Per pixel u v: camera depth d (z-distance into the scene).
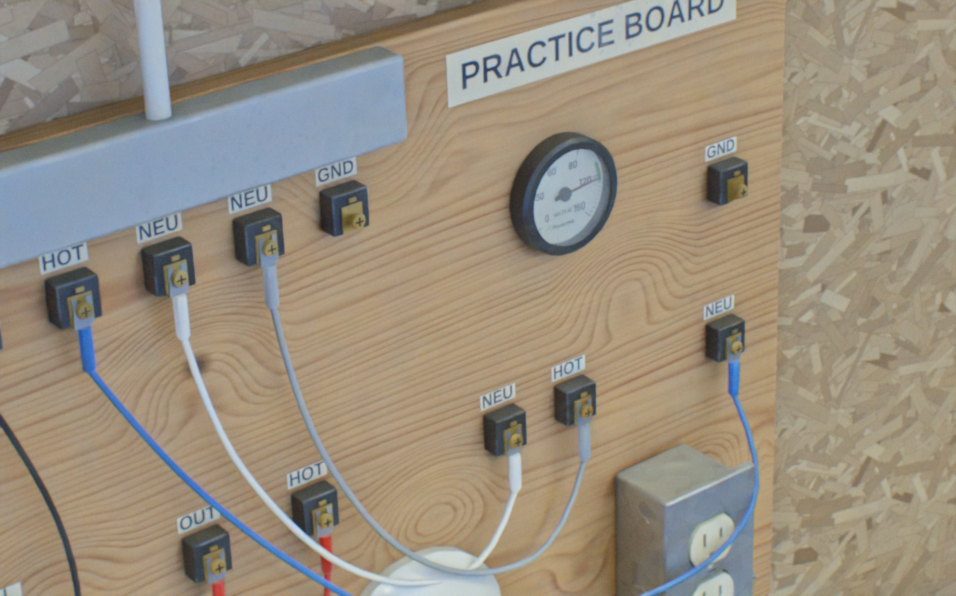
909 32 1.281
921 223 1.345
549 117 1.098
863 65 1.265
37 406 0.964
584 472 1.198
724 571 1.220
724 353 1.220
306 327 1.044
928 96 1.311
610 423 1.198
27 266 0.938
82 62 0.947
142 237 0.970
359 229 1.045
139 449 1.006
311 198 1.022
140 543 1.024
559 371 1.160
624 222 1.155
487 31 1.056
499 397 1.139
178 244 0.972
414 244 1.070
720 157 1.185
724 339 1.216
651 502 1.188
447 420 1.121
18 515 0.976
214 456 1.035
